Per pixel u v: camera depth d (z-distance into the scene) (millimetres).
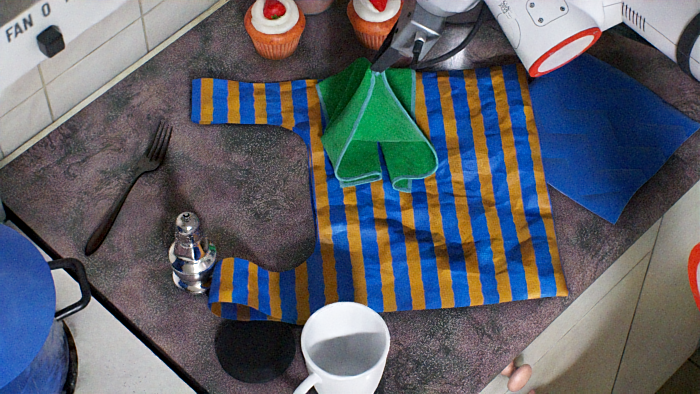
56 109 1836
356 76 1841
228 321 1690
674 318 2323
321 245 1738
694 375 2665
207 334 1681
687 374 2666
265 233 1757
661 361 2441
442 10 1568
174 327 1686
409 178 1777
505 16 1456
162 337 1679
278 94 1868
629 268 1945
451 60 1904
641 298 2089
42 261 1565
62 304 1697
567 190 1785
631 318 2114
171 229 1760
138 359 1658
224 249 1744
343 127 1762
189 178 1801
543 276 1696
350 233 1747
